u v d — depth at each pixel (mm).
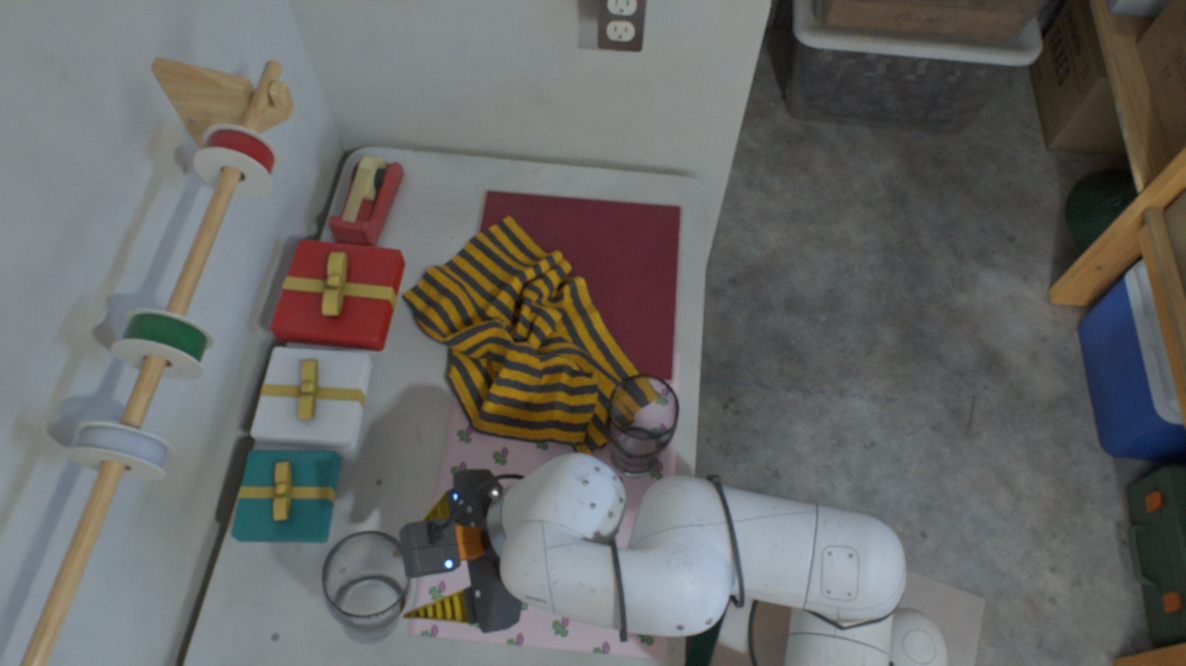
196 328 696
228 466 1058
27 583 709
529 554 610
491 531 688
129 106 781
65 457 741
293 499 958
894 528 1781
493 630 723
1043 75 2340
